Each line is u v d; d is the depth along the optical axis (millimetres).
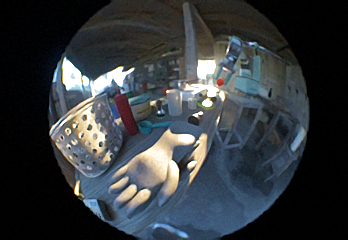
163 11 753
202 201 376
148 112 399
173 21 1477
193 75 1080
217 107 477
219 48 2262
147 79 4970
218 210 220
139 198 57
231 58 243
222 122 1552
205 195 436
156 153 153
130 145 229
